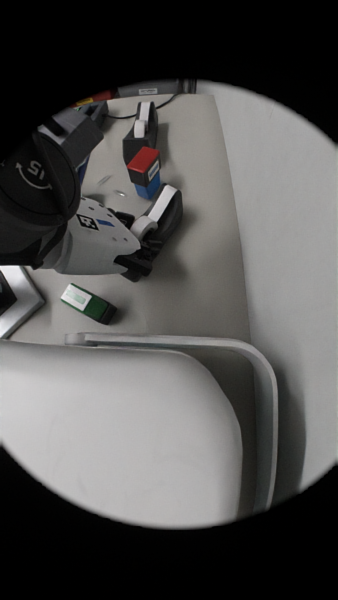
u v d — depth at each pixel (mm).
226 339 171
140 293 331
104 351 92
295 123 153
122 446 59
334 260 133
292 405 188
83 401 63
